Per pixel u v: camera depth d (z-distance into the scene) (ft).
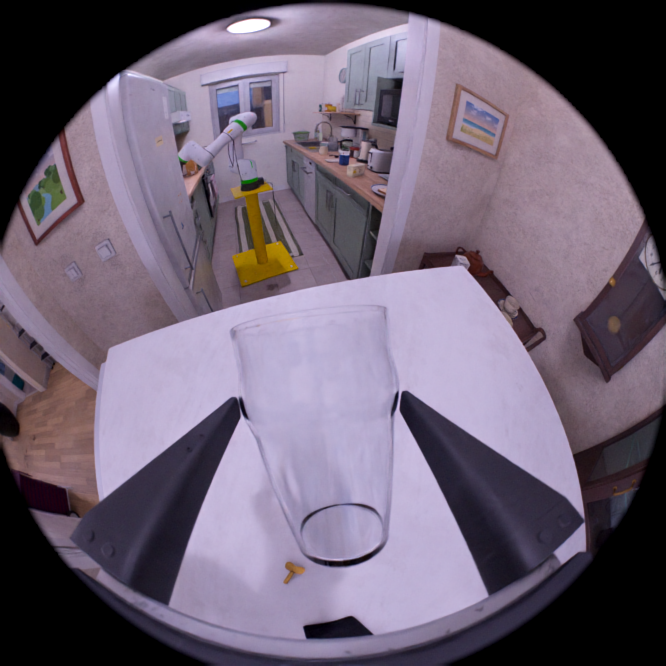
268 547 0.990
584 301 1.785
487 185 2.656
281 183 10.342
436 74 1.018
